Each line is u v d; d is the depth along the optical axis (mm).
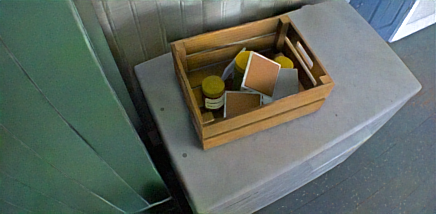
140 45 1019
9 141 390
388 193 1562
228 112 805
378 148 1713
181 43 775
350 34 1033
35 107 367
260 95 787
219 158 786
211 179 756
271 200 1374
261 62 763
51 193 603
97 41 486
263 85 764
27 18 257
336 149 823
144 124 1482
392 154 1691
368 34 1040
